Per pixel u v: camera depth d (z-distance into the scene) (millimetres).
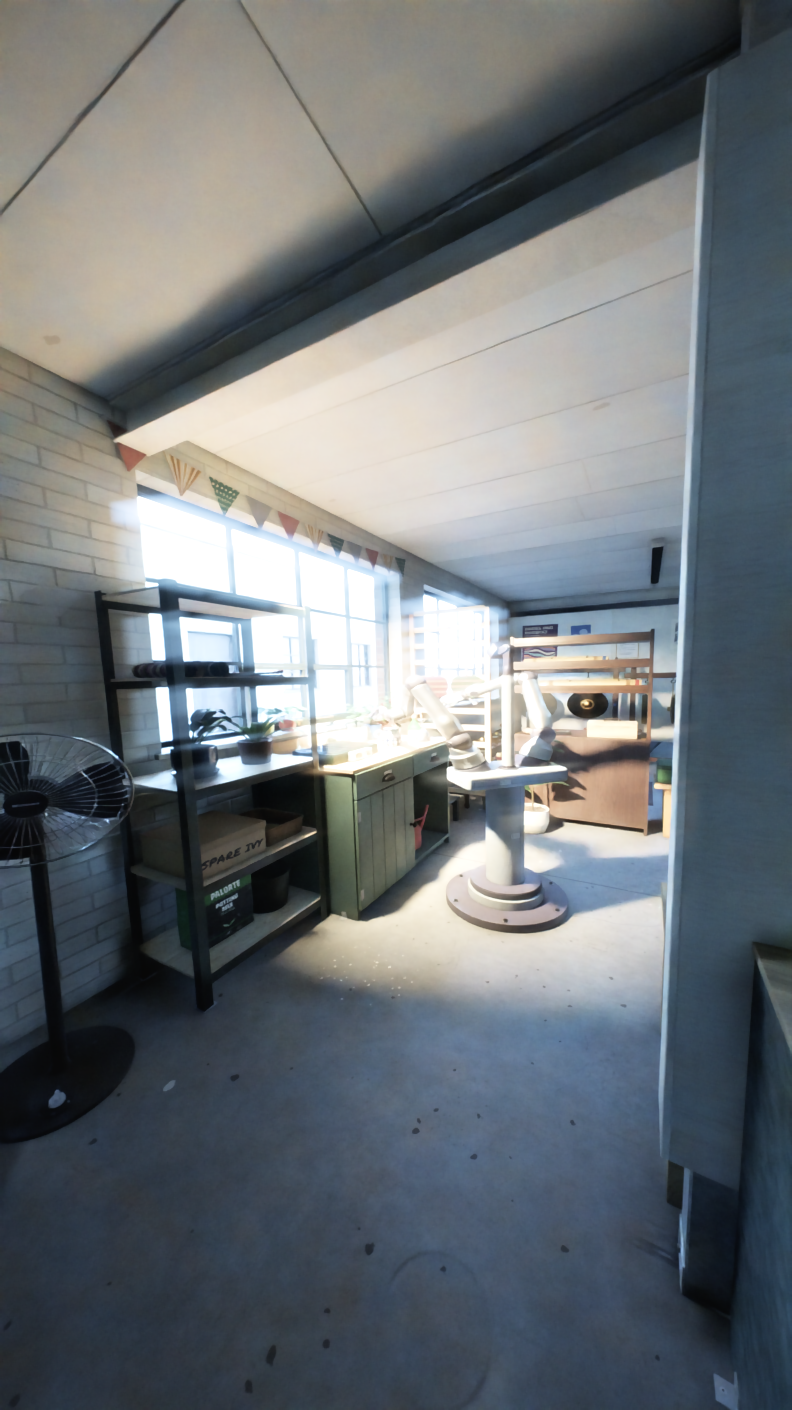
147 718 1578
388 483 2078
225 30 619
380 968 1559
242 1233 820
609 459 1882
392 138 746
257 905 1724
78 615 1377
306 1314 714
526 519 2592
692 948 647
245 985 1484
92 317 1102
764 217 521
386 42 633
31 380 1256
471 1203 860
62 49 635
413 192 830
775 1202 489
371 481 2054
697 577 592
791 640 554
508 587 4599
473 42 635
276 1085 1117
